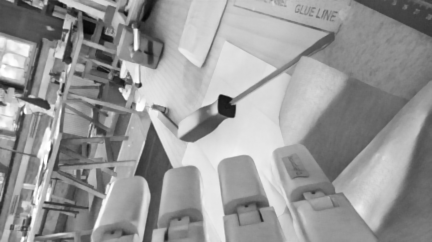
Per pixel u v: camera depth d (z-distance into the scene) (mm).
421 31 213
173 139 556
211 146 432
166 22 759
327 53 286
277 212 296
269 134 331
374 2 251
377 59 241
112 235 106
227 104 387
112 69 5027
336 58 276
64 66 6204
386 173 166
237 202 108
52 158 3227
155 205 2790
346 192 167
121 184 129
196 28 527
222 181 120
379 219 182
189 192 115
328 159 217
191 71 556
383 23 243
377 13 250
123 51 708
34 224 3374
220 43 481
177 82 604
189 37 544
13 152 6350
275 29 365
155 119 669
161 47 730
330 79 215
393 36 233
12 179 6542
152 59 732
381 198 172
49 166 3242
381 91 213
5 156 6373
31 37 5898
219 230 371
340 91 216
